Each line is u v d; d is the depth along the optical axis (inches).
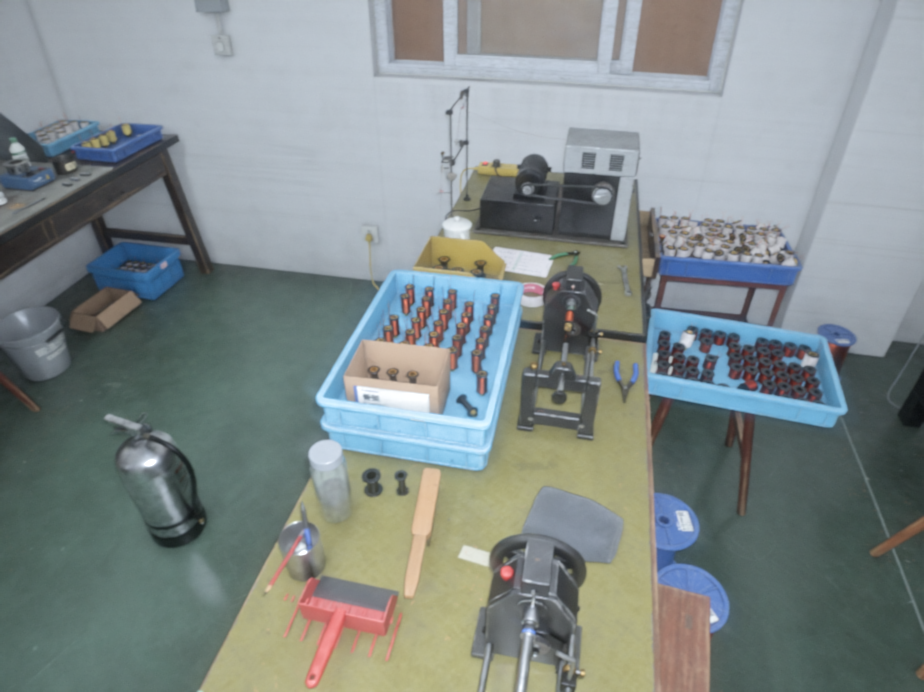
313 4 100.02
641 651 38.43
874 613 69.52
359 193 119.46
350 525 46.38
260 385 103.22
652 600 41.37
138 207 133.03
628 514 47.16
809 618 69.26
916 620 68.64
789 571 74.31
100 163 104.84
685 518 68.06
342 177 118.15
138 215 134.36
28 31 110.94
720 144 99.59
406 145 111.50
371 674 37.32
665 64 153.24
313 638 39.16
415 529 43.42
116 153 104.39
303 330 116.24
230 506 82.67
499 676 37.23
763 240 96.13
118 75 115.02
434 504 45.22
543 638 34.32
